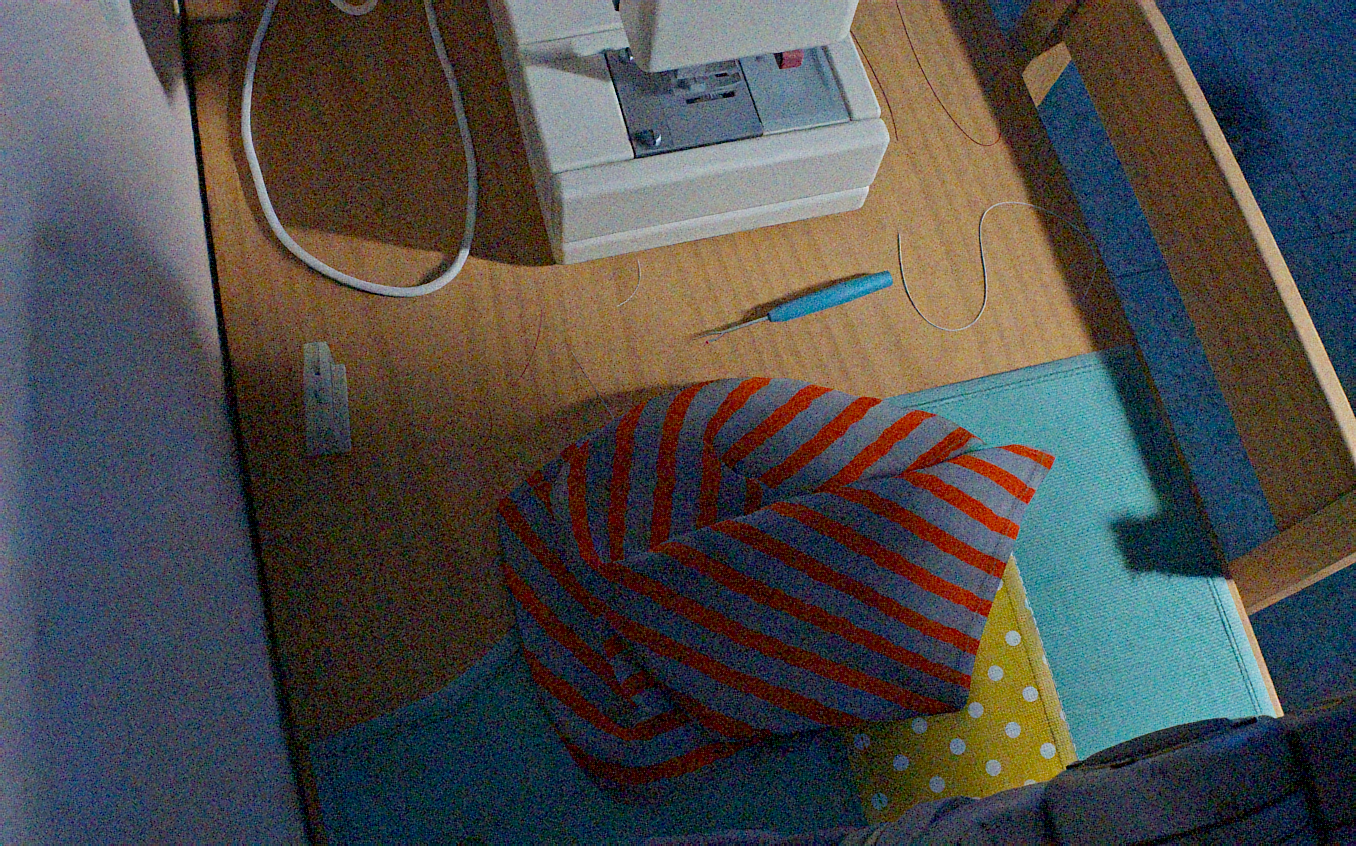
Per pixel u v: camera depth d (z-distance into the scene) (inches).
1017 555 26.73
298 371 26.94
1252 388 27.75
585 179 25.64
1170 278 65.81
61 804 11.08
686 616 24.87
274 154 28.81
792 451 26.49
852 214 29.46
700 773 24.48
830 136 26.51
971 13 31.99
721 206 27.37
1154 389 28.49
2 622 10.73
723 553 25.10
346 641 24.96
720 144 26.25
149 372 19.34
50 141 15.77
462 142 29.31
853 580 25.68
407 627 25.17
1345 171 69.60
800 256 28.94
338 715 24.42
